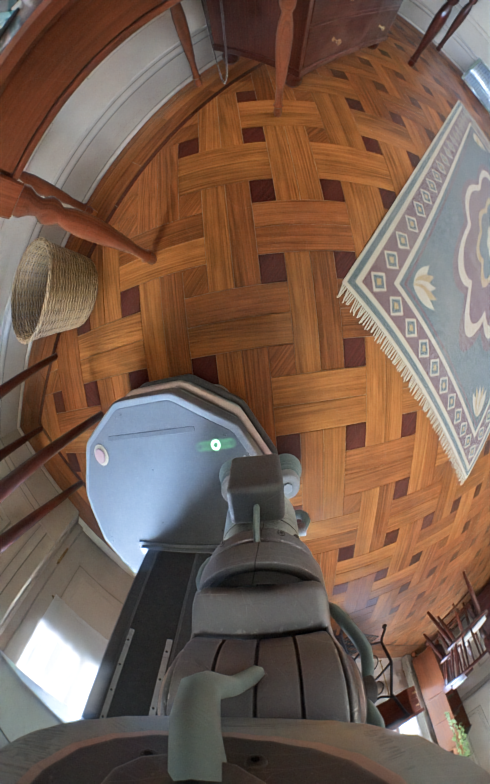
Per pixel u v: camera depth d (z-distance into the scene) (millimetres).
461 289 603
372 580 904
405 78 316
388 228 586
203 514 519
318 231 613
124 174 556
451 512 827
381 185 553
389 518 817
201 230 620
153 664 239
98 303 665
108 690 155
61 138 252
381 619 1015
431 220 555
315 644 57
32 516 459
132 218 603
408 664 1189
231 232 622
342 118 486
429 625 1157
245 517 129
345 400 719
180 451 486
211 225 617
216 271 648
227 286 657
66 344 695
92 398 737
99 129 352
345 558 860
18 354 623
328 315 667
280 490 126
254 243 628
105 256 630
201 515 519
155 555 511
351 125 492
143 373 715
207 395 544
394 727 262
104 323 681
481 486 802
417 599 994
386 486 783
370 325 665
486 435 729
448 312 630
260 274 648
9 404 653
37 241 355
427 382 690
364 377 702
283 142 538
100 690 147
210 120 512
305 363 698
